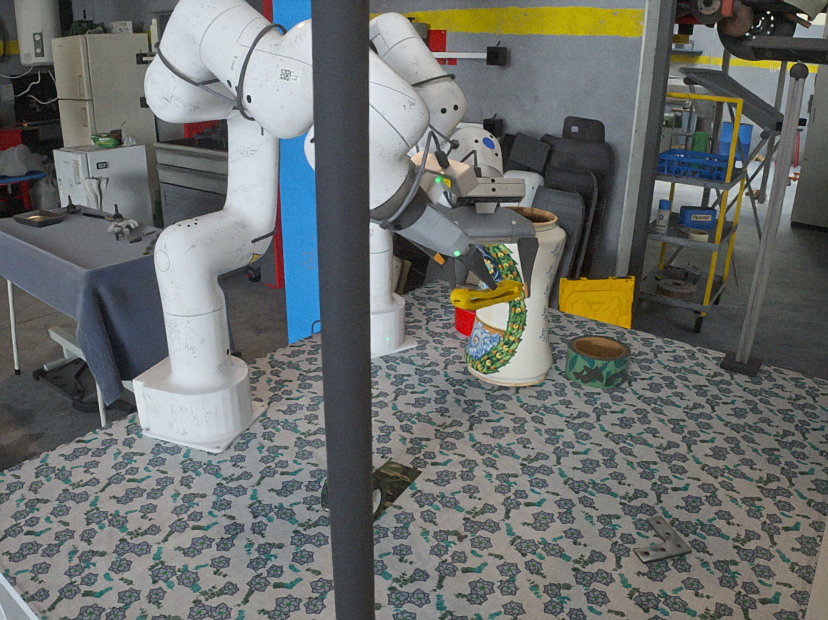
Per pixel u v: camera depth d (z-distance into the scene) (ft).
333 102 0.631
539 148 9.814
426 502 2.413
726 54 18.833
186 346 2.623
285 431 2.849
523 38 10.238
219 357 2.707
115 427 2.830
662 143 29.869
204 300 2.574
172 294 2.540
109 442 2.716
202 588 1.973
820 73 17.537
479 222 2.744
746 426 2.933
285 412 3.001
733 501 2.417
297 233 5.762
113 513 2.285
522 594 1.988
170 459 2.620
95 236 8.149
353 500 0.816
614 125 9.746
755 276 3.305
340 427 0.774
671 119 29.391
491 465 2.642
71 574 1.987
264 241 2.798
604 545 2.198
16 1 17.636
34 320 11.372
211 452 2.679
